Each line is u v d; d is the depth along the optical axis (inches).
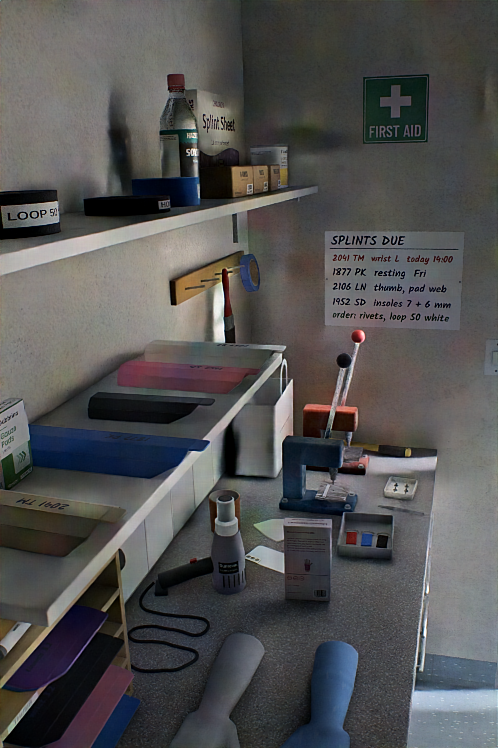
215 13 72.55
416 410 88.66
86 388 51.22
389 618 56.16
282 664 51.35
